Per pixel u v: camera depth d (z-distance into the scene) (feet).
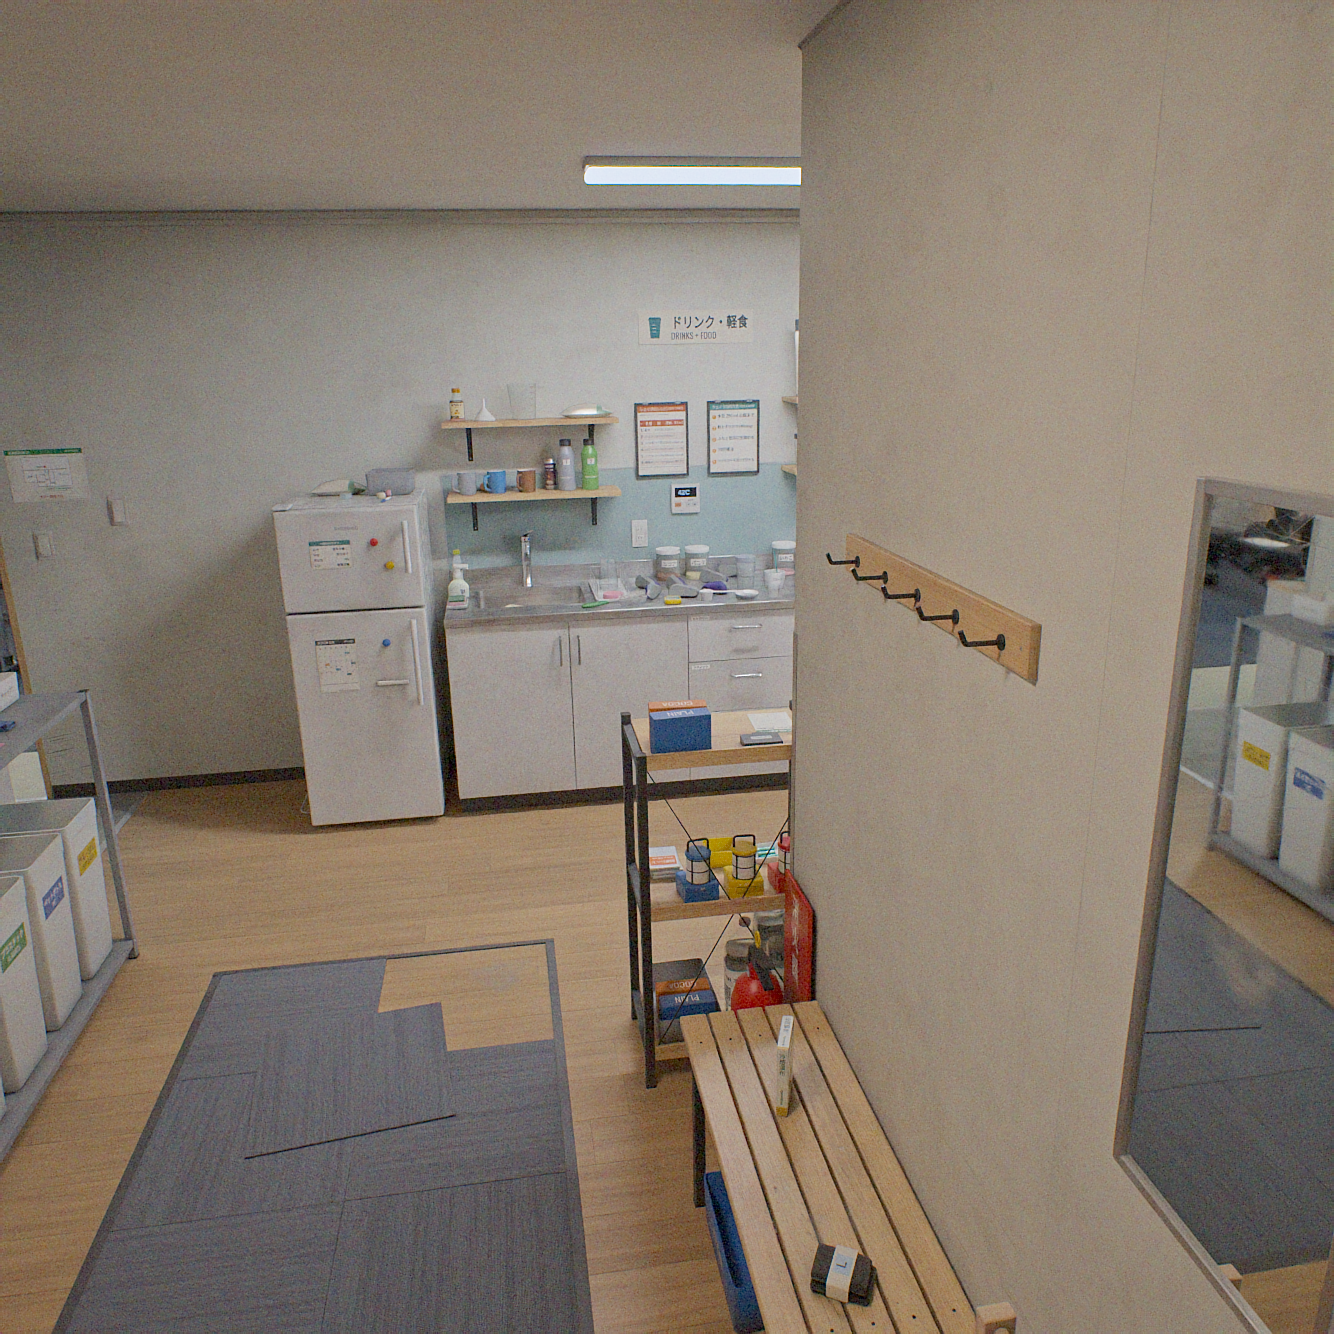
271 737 15.199
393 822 13.920
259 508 14.285
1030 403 4.117
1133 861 3.618
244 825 13.921
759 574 15.424
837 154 6.159
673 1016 8.781
